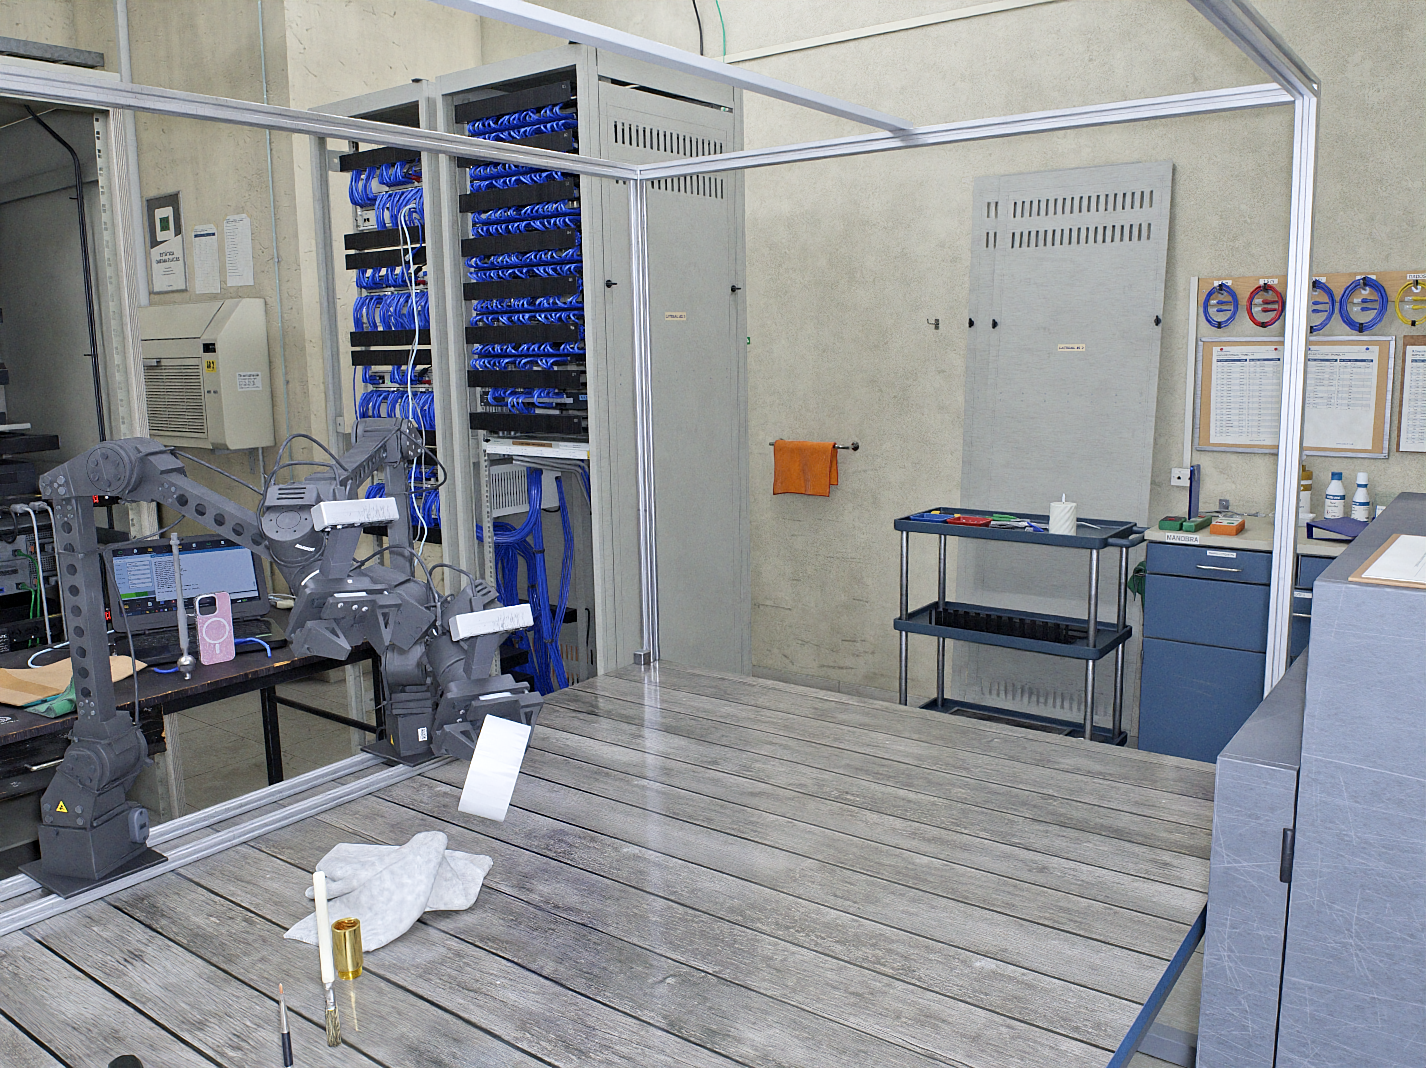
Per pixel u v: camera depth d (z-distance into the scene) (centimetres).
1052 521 326.5
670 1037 114.8
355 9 464.0
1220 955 92.5
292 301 460.7
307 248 456.1
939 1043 112.8
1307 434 333.0
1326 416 329.3
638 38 140.3
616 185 286.1
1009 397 377.5
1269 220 332.2
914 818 166.5
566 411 385.3
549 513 397.0
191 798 358.0
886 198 406.4
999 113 377.1
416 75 491.1
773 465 452.0
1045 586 371.1
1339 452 328.2
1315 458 333.6
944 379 402.6
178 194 501.3
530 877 150.3
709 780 182.6
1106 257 357.3
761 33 428.0
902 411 414.3
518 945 133.1
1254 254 336.0
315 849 159.5
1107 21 351.9
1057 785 177.4
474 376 313.6
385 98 318.7
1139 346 351.6
